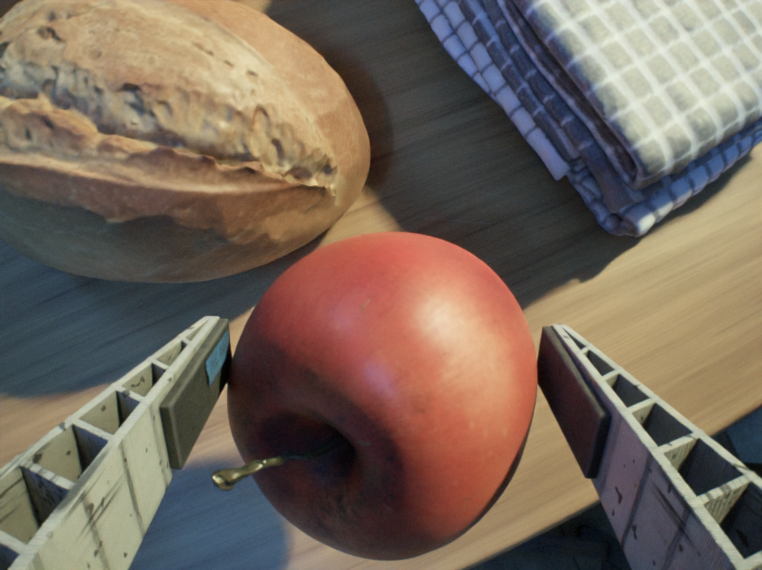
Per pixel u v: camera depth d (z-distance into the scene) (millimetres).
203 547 175
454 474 79
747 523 57
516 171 210
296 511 96
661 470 60
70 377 186
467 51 202
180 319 193
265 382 89
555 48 156
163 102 131
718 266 204
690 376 194
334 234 202
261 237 155
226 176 137
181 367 84
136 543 66
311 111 152
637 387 79
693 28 158
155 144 135
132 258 145
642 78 153
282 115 145
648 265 203
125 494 64
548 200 208
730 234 208
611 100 151
